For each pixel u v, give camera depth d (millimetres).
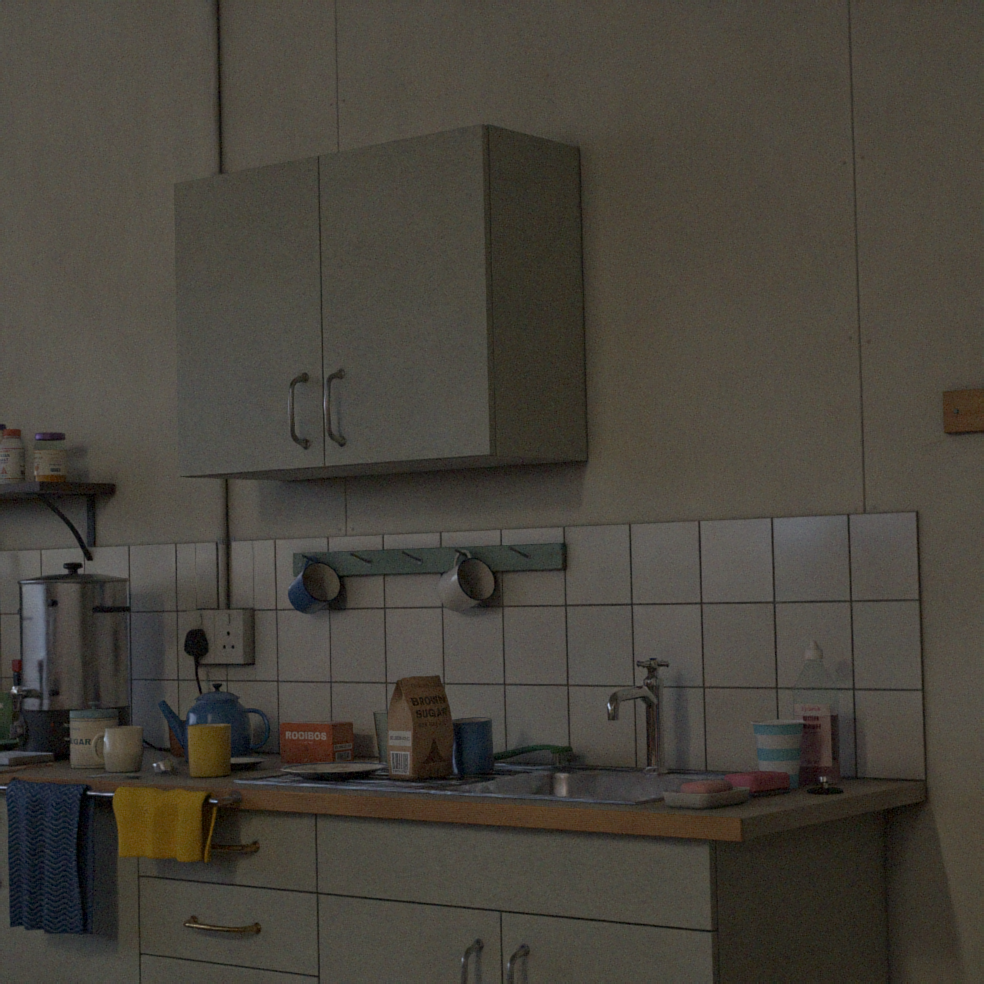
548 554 3995
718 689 3778
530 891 3337
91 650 4434
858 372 3628
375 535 4289
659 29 3897
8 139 5047
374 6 4333
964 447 3503
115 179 4809
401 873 3503
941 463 3528
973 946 3474
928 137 3556
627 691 3673
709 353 3815
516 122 4099
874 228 3615
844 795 3339
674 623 3838
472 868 3410
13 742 4640
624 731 3902
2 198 5056
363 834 3556
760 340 3750
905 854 3554
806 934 3349
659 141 3892
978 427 3469
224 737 3932
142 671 4706
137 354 4751
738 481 3772
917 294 3562
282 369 4054
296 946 3646
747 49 3779
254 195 4110
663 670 3851
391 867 3517
